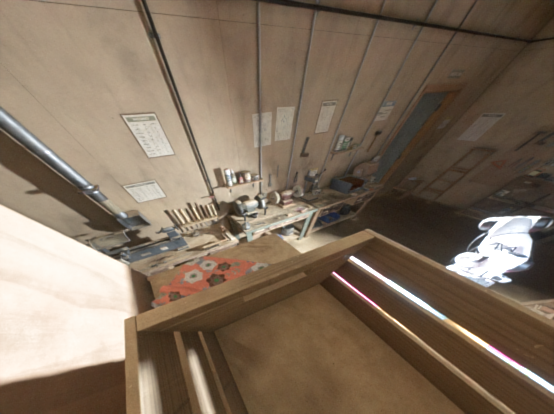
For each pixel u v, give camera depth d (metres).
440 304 0.159
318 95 1.400
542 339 0.112
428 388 0.226
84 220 1.367
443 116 2.506
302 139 1.690
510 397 0.151
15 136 0.790
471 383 0.181
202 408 0.131
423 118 2.546
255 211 1.977
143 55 0.838
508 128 2.458
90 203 1.284
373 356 0.256
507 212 2.913
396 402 0.217
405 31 1.300
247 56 1.012
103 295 0.237
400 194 3.944
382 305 0.227
